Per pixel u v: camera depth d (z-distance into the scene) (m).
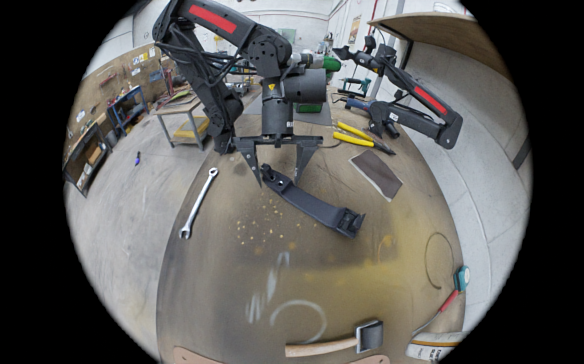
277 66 0.172
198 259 0.177
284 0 2.398
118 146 1.348
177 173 1.278
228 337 0.099
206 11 0.092
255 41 0.146
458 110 0.270
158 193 1.071
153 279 0.547
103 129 0.952
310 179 0.322
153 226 0.848
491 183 0.144
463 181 0.270
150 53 1.493
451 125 0.231
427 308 0.123
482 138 0.178
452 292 0.126
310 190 0.303
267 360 0.080
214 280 0.162
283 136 0.255
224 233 0.219
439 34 0.154
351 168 0.362
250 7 2.525
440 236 0.245
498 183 0.114
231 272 0.178
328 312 0.152
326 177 0.331
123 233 0.642
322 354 0.095
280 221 0.250
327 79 2.878
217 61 0.189
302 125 0.463
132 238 0.672
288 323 0.136
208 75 0.192
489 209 0.139
